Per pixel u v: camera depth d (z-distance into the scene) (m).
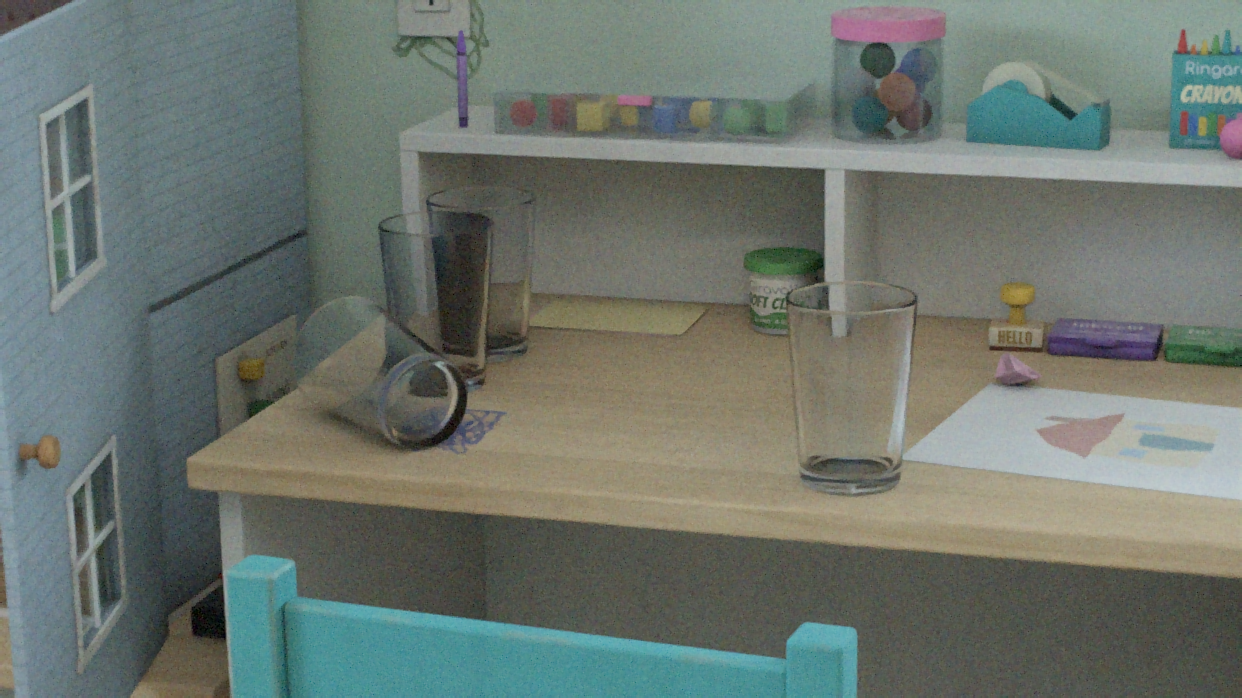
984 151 2.037
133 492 1.988
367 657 1.479
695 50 2.240
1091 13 2.131
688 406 1.946
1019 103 2.050
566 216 2.277
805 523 1.708
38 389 1.730
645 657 1.413
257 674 1.499
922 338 2.131
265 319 2.274
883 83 2.073
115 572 1.945
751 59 2.228
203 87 2.129
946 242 2.181
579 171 2.263
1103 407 1.924
